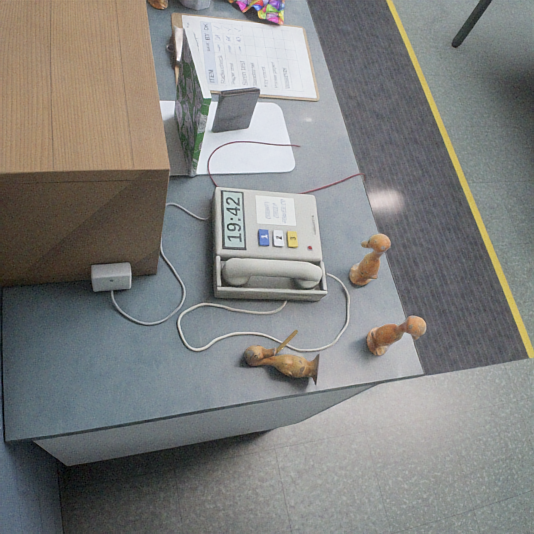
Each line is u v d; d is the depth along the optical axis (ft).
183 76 2.941
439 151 7.383
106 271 2.607
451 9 8.965
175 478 4.774
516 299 6.623
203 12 3.846
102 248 2.480
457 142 7.558
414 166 7.145
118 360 2.646
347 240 3.310
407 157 7.184
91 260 2.574
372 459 5.303
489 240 6.917
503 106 8.174
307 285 2.938
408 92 7.740
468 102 7.995
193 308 2.847
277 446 5.121
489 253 6.823
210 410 2.704
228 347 2.817
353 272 3.197
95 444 3.186
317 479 5.085
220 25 3.810
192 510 4.697
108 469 4.666
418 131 7.448
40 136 1.909
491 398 5.937
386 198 6.788
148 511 4.604
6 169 1.821
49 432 2.429
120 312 2.751
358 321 3.084
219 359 2.776
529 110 8.309
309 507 4.957
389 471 5.294
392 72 7.839
